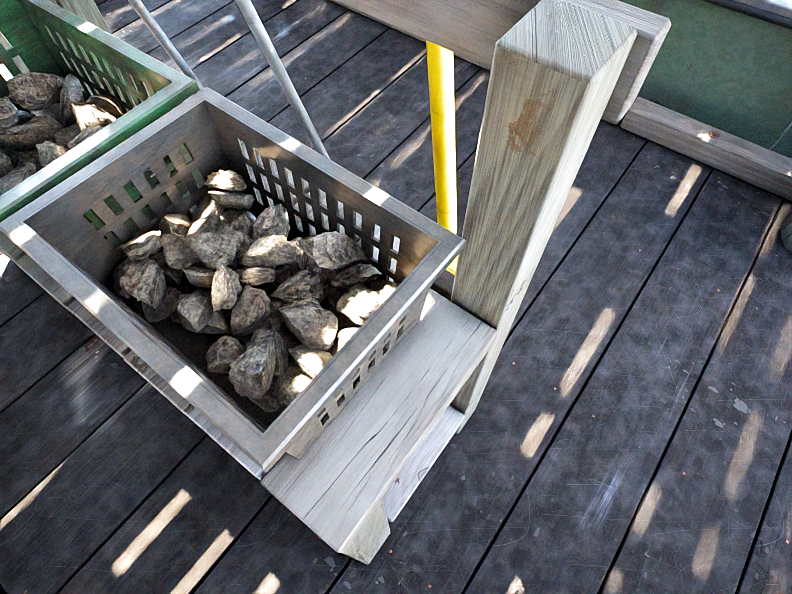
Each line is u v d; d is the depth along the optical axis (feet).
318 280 2.199
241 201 2.412
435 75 2.165
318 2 7.472
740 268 4.949
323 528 1.916
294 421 1.503
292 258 2.201
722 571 3.599
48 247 1.848
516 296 2.264
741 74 5.462
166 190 2.352
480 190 1.739
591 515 3.795
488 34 1.617
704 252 5.053
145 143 2.152
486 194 1.735
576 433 4.116
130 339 1.650
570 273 4.933
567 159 1.464
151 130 2.172
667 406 4.229
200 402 1.536
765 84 5.392
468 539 3.715
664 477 3.934
